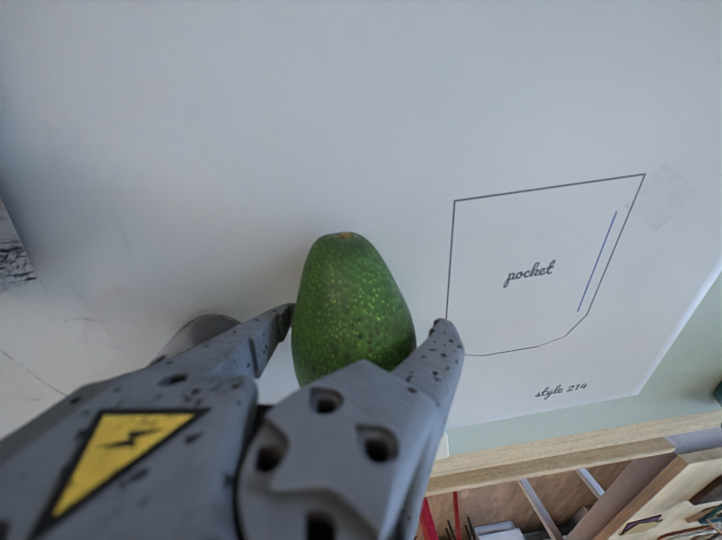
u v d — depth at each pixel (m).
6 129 0.083
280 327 0.096
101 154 0.089
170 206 0.100
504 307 0.145
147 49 0.078
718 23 0.091
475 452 0.226
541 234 0.125
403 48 0.085
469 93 0.093
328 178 0.102
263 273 0.118
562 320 0.155
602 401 0.206
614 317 0.159
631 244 0.134
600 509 1.074
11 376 0.130
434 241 0.120
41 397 0.139
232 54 0.081
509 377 0.177
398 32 0.083
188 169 0.095
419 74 0.089
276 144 0.094
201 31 0.077
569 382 0.188
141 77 0.081
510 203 0.115
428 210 0.112
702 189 0.123
